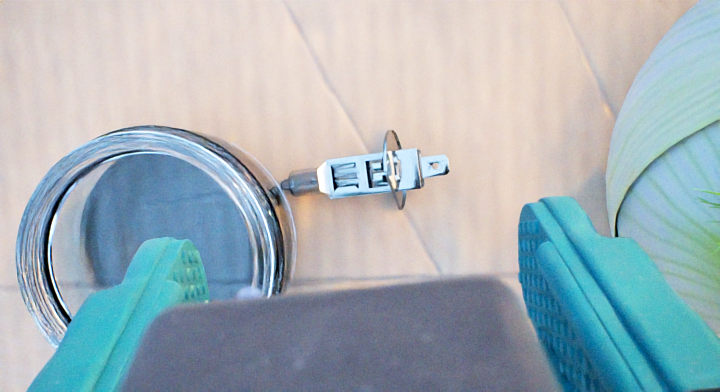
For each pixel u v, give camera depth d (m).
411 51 0.212
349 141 0.216
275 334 0.052
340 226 0.220
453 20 0.210
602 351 0.098
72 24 0.216
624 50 0.208
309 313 0.054
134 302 0.123
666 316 0.101
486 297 0.053
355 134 0.216
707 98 0.144
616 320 0.103
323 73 0.214
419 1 0.209
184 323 0.055
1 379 0.233
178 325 0.055
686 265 0.154
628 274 0.112
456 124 0.214
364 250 0.220
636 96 0.168
